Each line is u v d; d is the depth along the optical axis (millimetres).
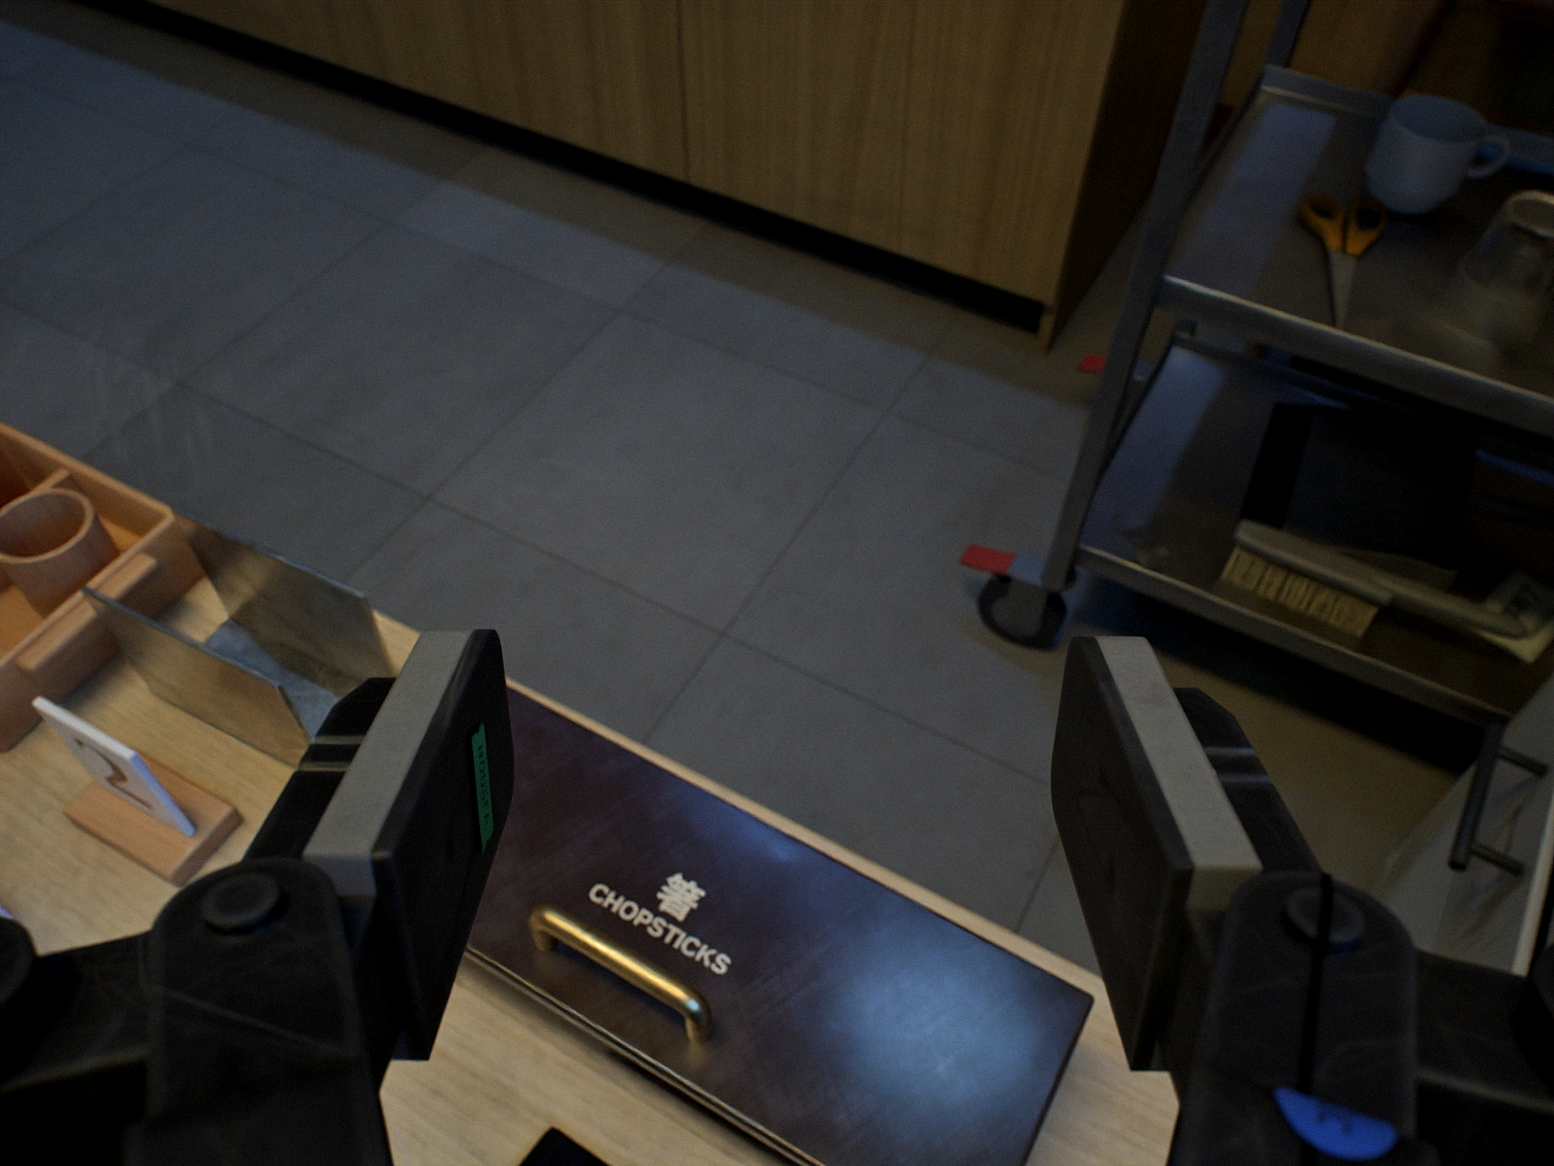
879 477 1626
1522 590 1288
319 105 2192
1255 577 1300
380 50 2000
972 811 1314
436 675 113
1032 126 1520
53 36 2336
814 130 1686
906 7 1495
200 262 1900
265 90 2222
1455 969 87
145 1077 80
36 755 514
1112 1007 106
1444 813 1083
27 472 600
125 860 485
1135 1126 426
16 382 1722
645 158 1875
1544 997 78
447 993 107
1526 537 1344
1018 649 1451
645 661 1433
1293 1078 72
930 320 1833
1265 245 1096
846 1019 387
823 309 1846
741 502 1594
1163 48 1658
